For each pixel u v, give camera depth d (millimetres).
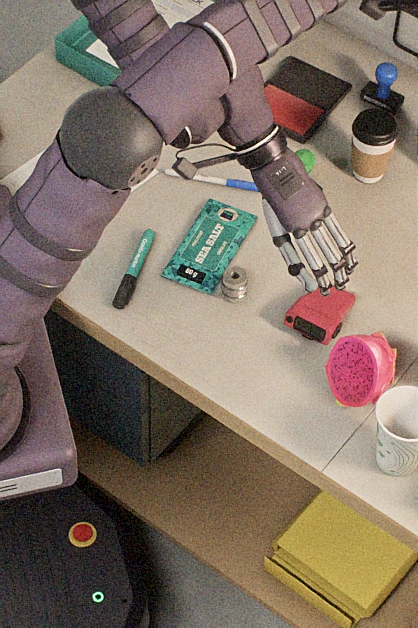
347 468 1864
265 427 1897
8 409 1673
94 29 1642
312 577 2506
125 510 2835
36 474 1759
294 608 2476
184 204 2116
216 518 2573
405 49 2263
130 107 1379
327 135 2202
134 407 2121
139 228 2087
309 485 2617
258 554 2534
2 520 2531
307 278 1762
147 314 1998
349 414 1911
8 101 2228
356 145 2088
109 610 2437
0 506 2547
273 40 1447
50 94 2238
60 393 1810
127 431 2191
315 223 1748
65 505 2551
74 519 2536
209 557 2528
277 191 1746
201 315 2000
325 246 1764
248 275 2042
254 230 2090
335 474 1858
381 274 2049
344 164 2169
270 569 2501
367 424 1903
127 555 2499
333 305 1976
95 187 1395
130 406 2127
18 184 2128
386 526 1837
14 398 1680
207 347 1969
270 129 1737
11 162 2155
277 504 2592
